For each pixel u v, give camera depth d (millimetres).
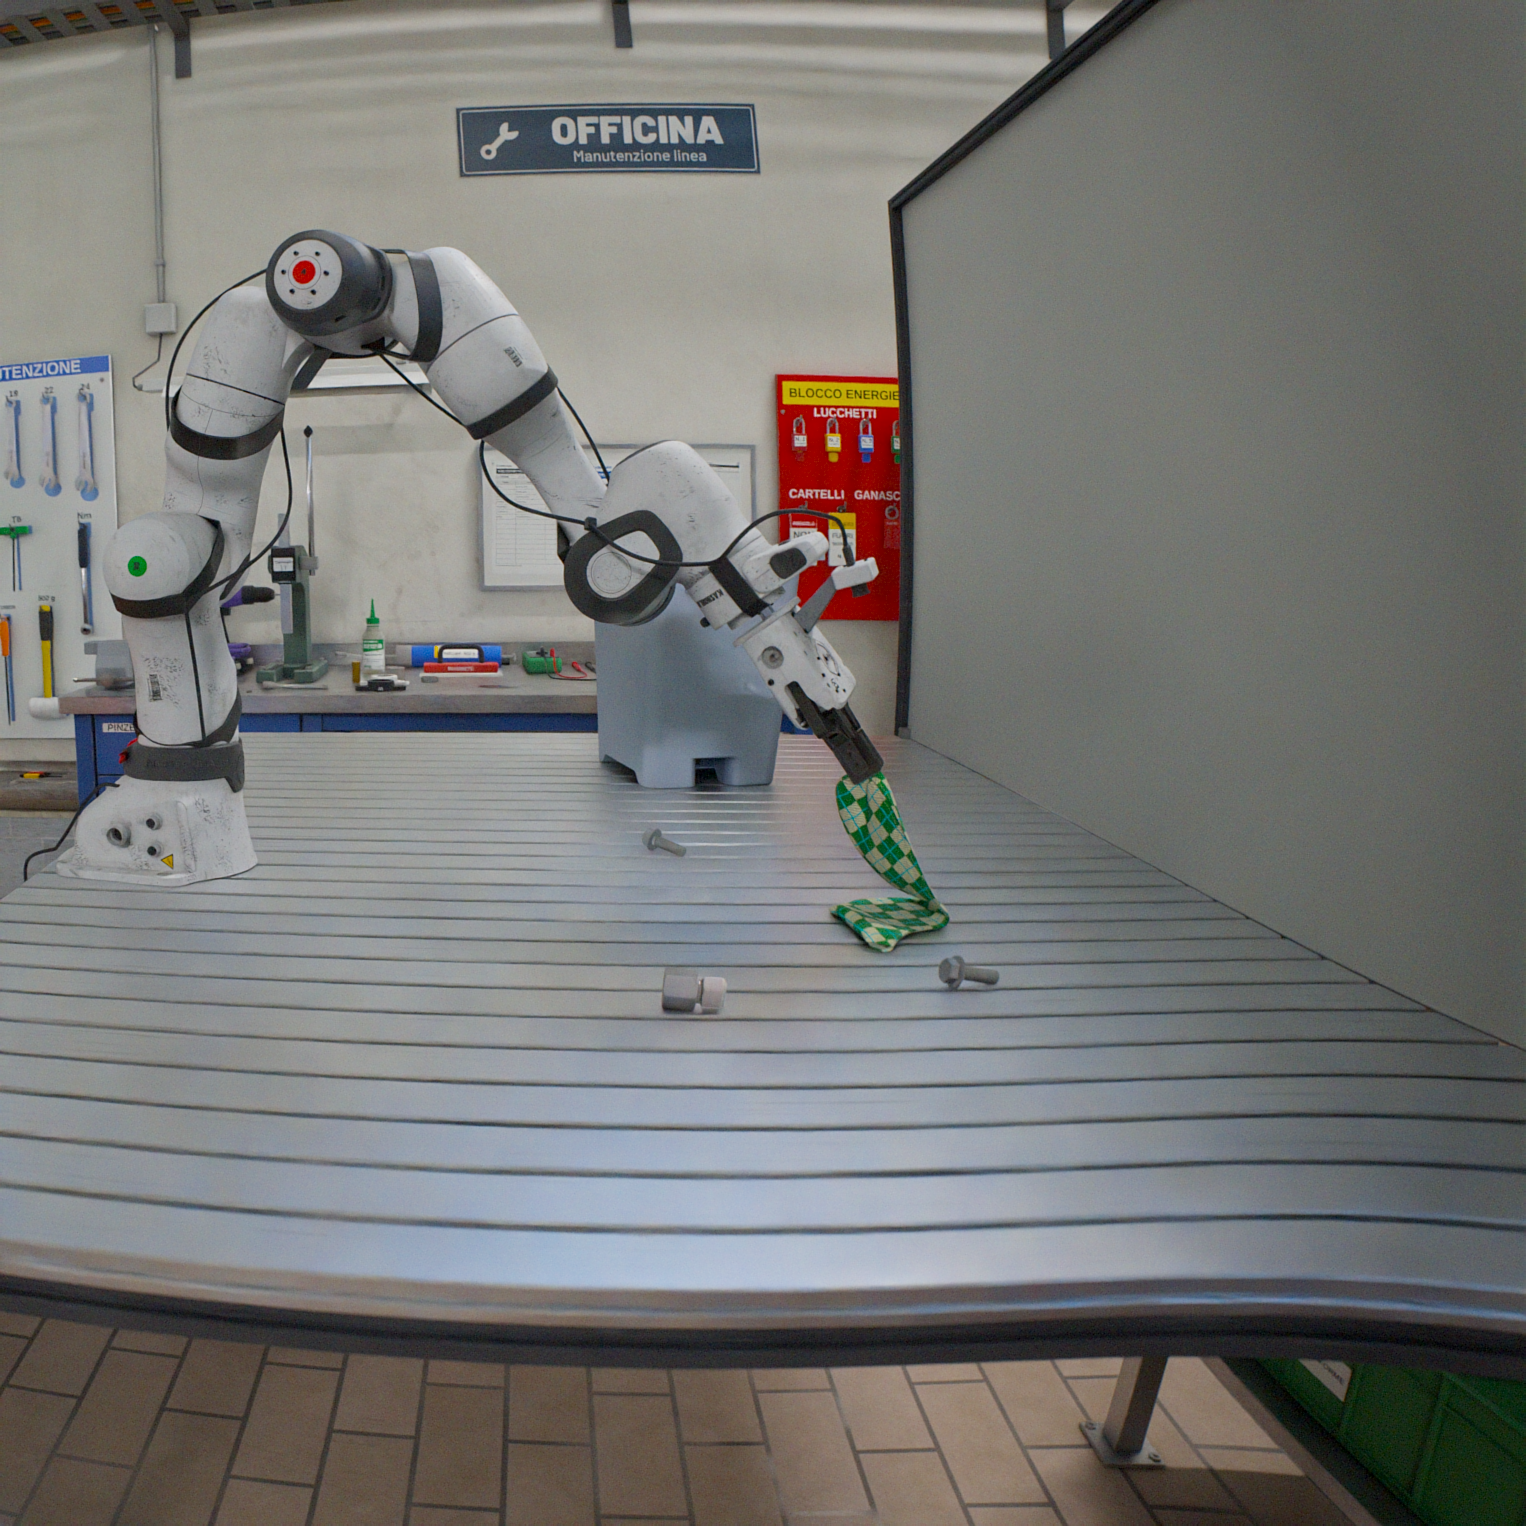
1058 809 1338
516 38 2755
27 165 3111
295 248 1054
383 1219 601
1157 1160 552
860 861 1198
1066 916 966
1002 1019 765
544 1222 582
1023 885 1070
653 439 2886
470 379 1057
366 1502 1392
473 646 2808
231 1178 646
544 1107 710
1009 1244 502
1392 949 725
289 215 2984
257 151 2968
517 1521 1332
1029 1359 482
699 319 2800
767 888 1134
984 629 1583
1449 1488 829
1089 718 1251
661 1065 755
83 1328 1801
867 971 886
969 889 1072
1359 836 763
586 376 2895
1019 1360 483
